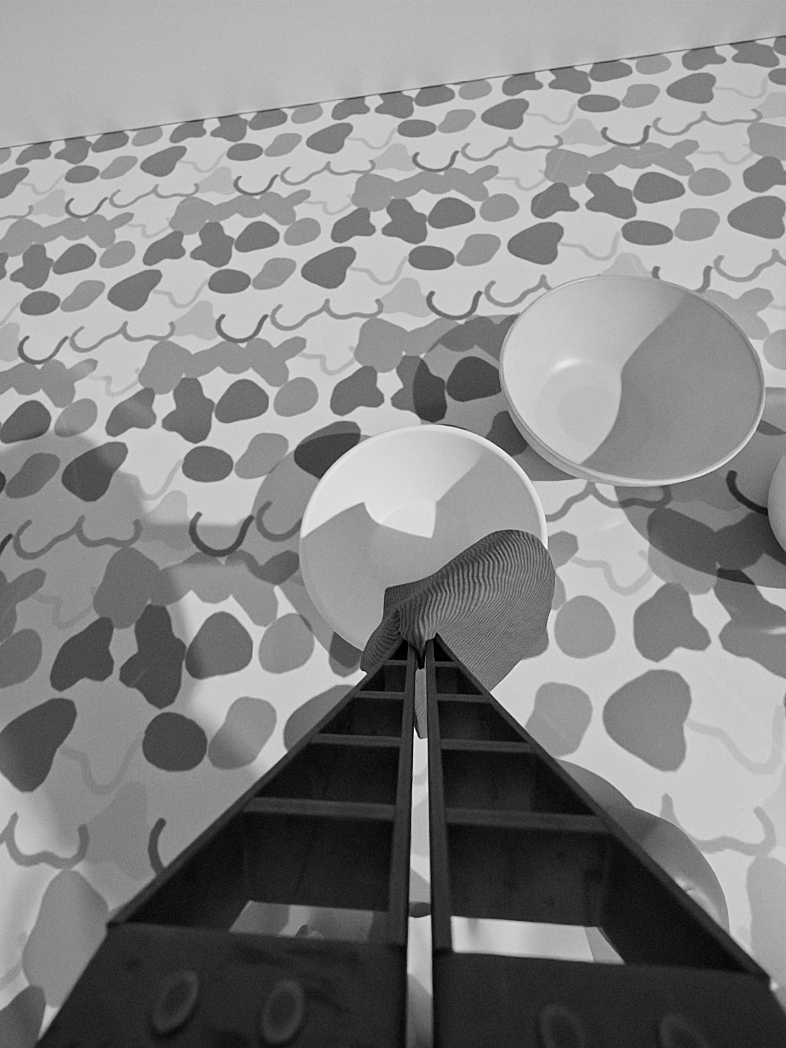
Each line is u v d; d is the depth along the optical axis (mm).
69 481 319
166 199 426
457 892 60
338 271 370
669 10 405
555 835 57
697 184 367
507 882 59
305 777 75
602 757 227
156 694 259
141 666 266
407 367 327
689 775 220
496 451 222
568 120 413
